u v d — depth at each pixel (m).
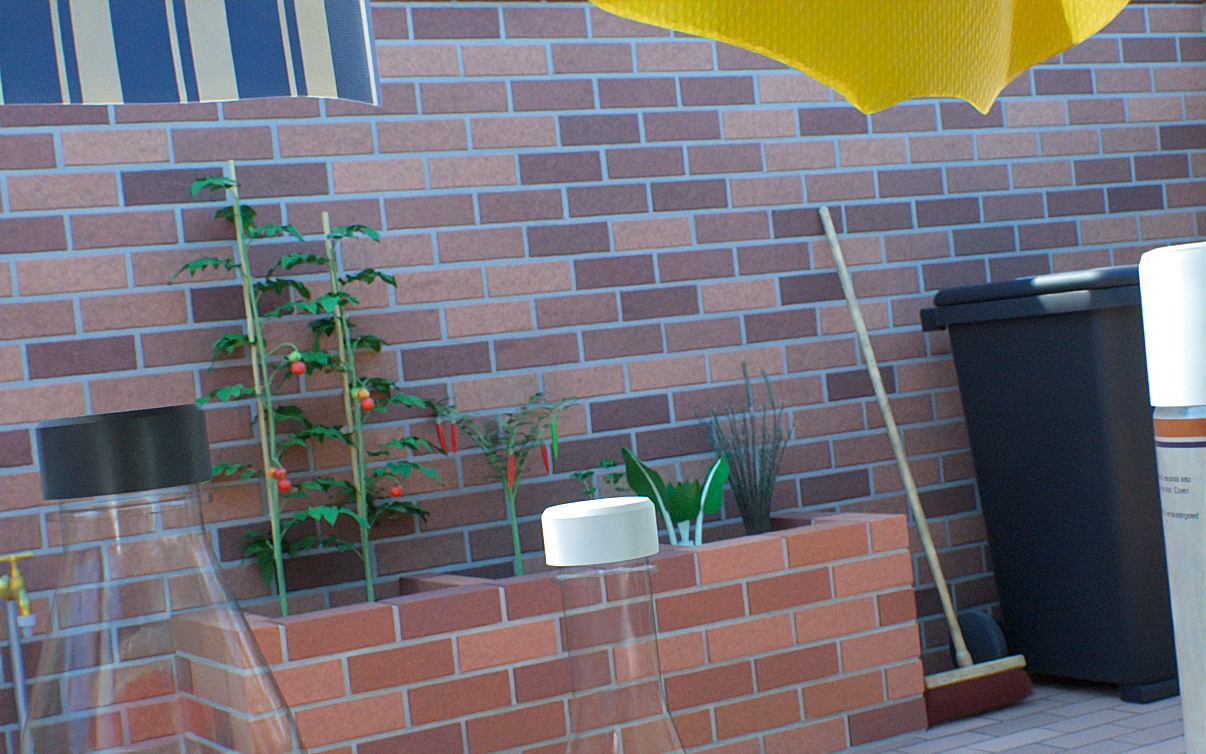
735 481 4.482
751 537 4.168
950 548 4.942
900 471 4.580
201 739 3.792
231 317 3.967
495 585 3.810
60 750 3.758
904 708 4.279
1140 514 4.338
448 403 4.217
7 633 3.713
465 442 4.235
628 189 4.475
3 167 3.739
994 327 4.574
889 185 4.878
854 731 4.205
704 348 4.570
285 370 4.024
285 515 4.014
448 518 4.208
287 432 4.022
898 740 4.270
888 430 4.602
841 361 4.780
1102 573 4.394
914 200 4.919
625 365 4.455
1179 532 0.590
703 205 4.582
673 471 4.514
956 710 4.370
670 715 3.967
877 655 4.244
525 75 4.344
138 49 0.971
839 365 4.777
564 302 4.377
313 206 4.069
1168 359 0.585
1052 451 4.471
